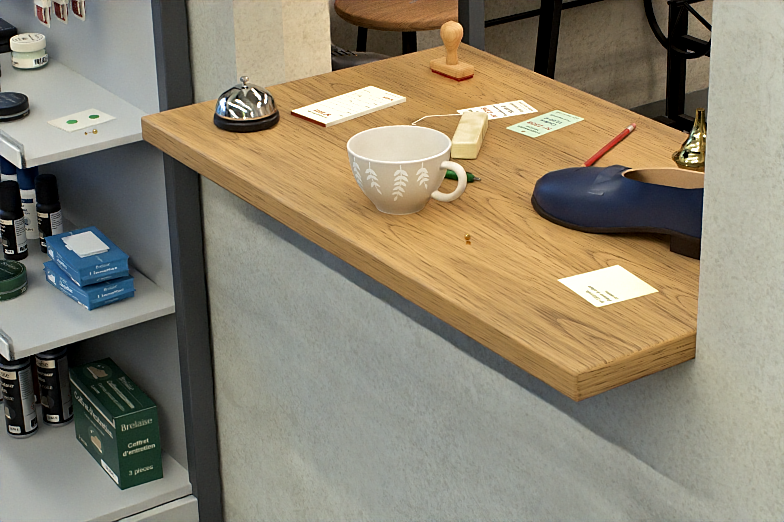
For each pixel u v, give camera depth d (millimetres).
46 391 2985
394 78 2520
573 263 1952
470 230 2039
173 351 2806
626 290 1888
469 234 2029
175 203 2630
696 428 1839
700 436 1837
